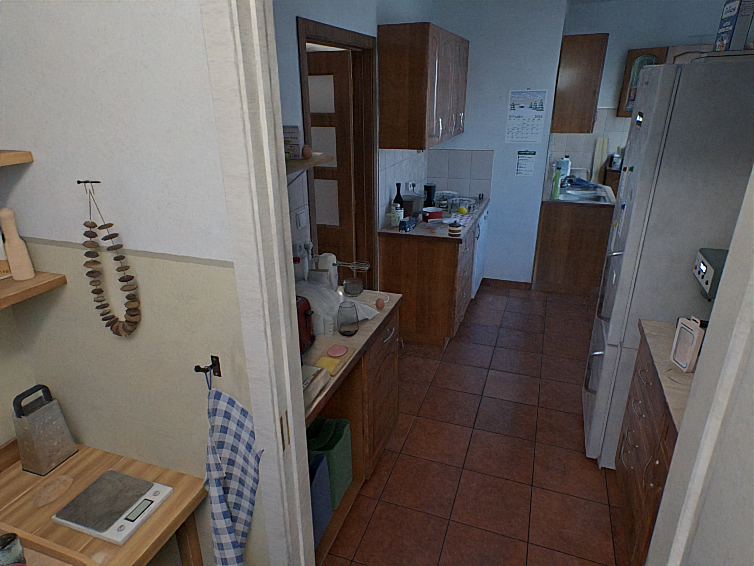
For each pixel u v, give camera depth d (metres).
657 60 5.416
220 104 0.907
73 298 1.264
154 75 0.947
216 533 1.257
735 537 0.594
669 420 1.493
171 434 1.326
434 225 3.424
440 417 2.853
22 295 1.146
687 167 1.865
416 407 2.945
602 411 2.330
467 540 2.084
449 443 2.645
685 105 1.800
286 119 2.117
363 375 2.064
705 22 5.389
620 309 2.133
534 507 2.243
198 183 1.002
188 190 1.017
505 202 4.411
